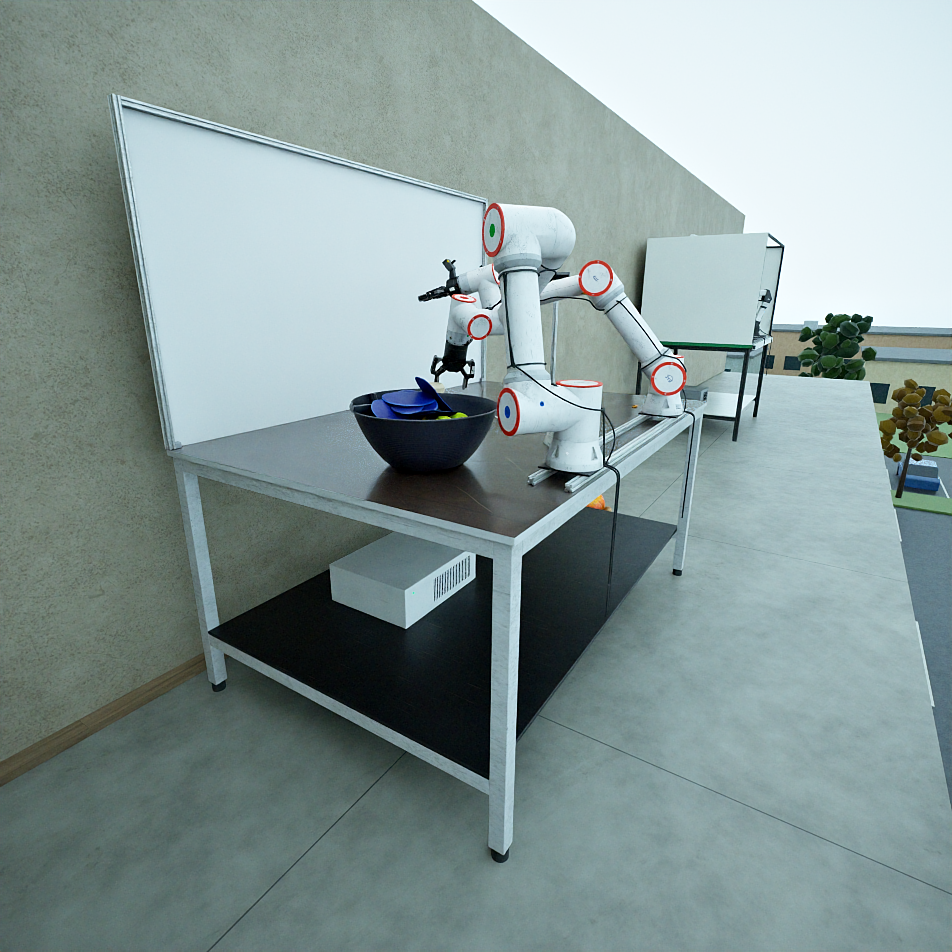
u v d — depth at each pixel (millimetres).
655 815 1480
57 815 1473
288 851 1380
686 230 6829
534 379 1303
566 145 3893
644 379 6388
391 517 1257
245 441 1791
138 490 1827
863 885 1305
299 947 1176
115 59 1576
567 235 1338
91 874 1322
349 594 1987
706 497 3869
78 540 1701
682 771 1619
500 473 1474
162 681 1969
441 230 2626
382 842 1403
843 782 1584
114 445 1743
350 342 2256
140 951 1167
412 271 2501
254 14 1888
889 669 2071
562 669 1671
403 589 1835
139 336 1751
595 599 2063
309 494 1393
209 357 1760
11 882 1304
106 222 1624
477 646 1780
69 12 1472
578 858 1366
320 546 2555
